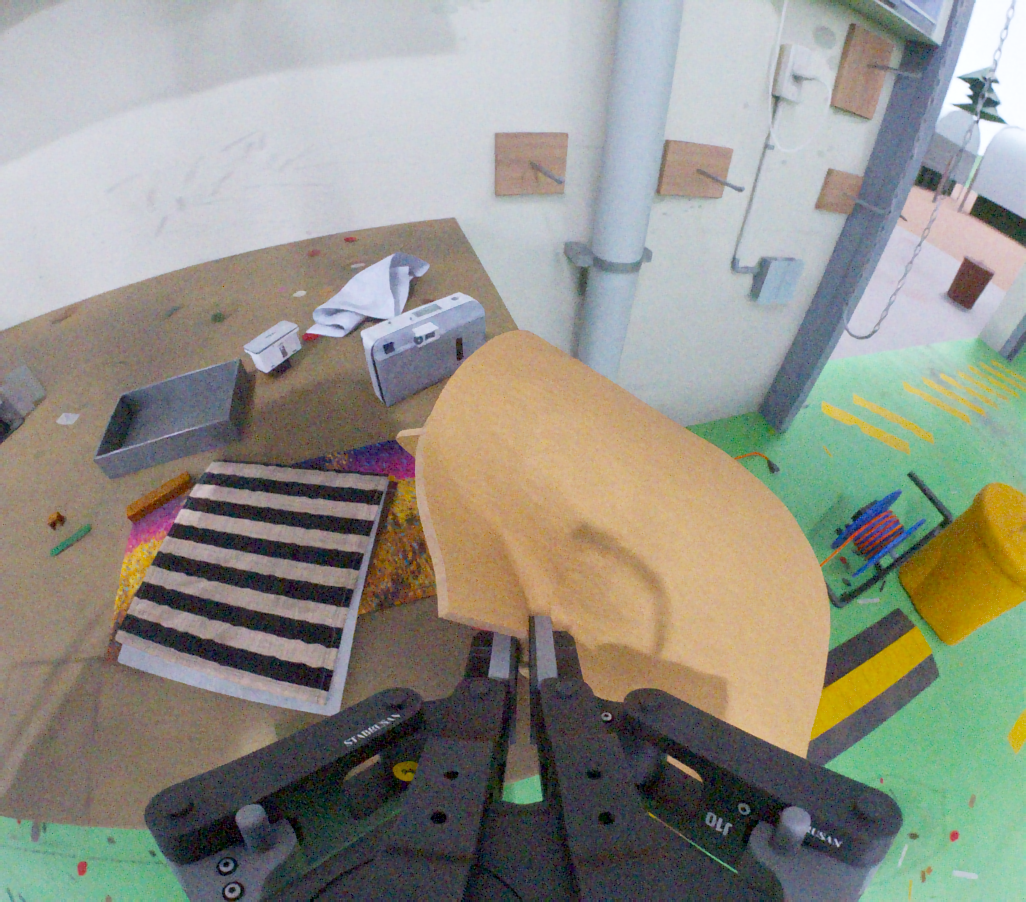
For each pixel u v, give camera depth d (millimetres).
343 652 230
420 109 609
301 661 223
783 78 652
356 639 240
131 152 481
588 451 138
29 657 190
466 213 774
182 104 467
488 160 708
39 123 371
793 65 626
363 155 638
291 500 301
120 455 301
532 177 735
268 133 556
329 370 424
